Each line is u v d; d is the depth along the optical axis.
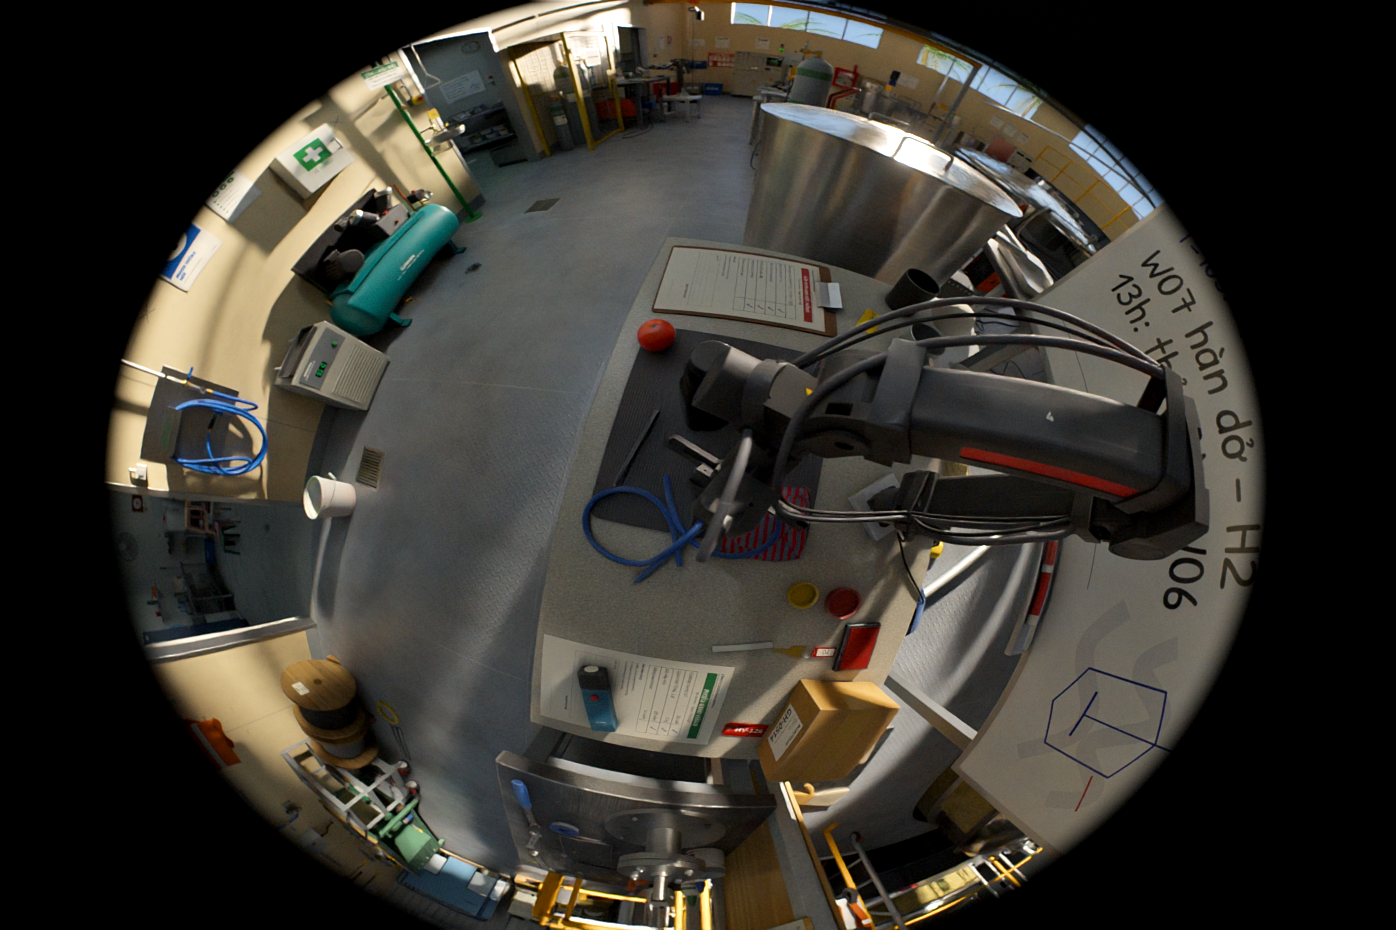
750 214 0.687
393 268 0.973
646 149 1.602
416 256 1.064
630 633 0.427
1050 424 0.089
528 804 0.261
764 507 0.229
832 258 0.612
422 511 1.196
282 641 0.733
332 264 0.633
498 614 1.142
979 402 0.118
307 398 1.002
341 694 0.814
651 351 0.474
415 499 1.203
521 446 1.228
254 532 1.168
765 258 0.503
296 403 0.928
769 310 0.485
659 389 0.466
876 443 0.170
